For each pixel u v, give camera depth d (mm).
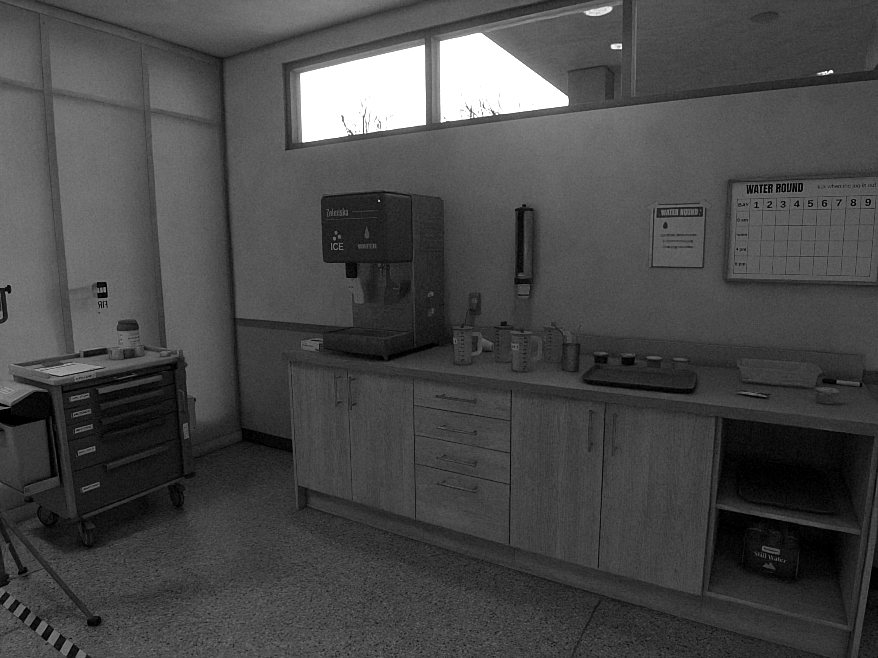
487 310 3021
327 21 3221
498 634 2059
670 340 2560
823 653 1885
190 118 3649
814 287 2241
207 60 3721
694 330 2501
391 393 2633
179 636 2040
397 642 2021
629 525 2128
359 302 2891
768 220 2286
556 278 2801
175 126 3561
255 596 2294
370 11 3092
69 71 2971
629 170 2555
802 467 2238
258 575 2446
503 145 2852
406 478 2654
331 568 2505
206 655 1943
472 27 2883
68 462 2547
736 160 2327
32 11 2781
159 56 3423
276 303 3837
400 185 3200
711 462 1947
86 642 1990
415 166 3133
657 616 2140
